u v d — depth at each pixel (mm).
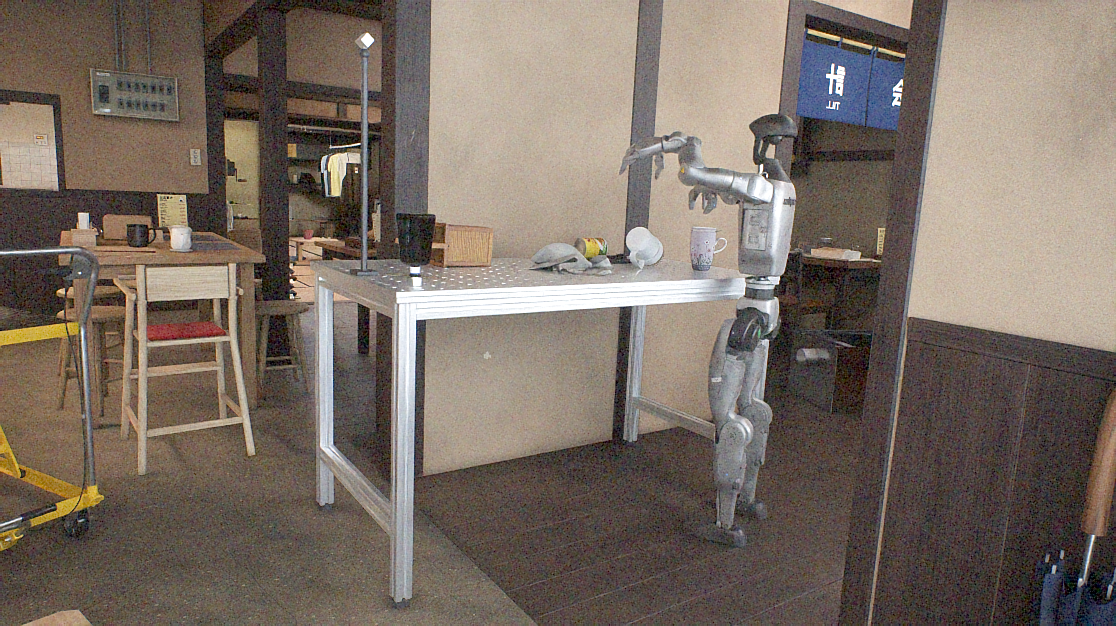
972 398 873
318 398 2268
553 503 2467
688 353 3321
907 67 919
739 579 2030
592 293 1986
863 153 5237
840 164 5416
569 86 2727
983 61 847
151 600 1795
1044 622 735
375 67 6216
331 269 2050
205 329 2746
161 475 2542
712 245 2468
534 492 2550
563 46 2684
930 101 897
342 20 6001
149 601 1790
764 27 3257
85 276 1880
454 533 2219
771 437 3272
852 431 3417
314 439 2968
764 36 3266
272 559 2016
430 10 2373
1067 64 776
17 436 2844
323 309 2221
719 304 3385
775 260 2129
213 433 2981
